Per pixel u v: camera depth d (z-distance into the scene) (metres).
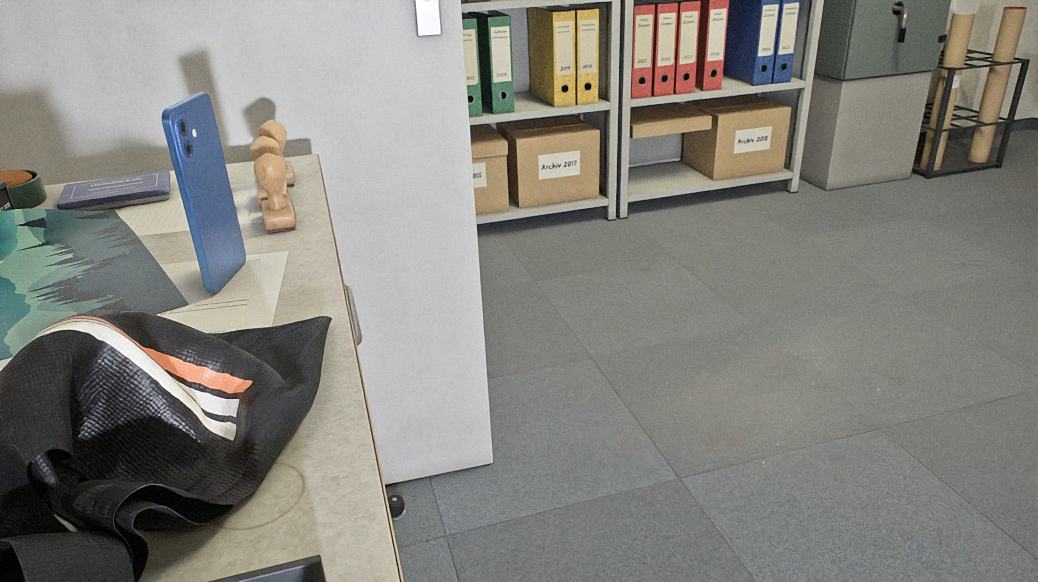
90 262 0.724
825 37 2.887
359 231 1.299
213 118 0.645
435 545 1.410
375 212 1.291
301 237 0.762
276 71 1.152
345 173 1.248
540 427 1.721
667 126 2.773
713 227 2.750
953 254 2.463
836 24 2.817
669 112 2.895
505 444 1.671
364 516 0.402
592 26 2.520
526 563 1.362
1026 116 3.692
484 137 2.674
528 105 2.653
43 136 1.109
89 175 1.148
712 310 2.187
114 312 0.463
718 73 2.730
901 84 2.924
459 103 1.246
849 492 1.493
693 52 2.660
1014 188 2.990
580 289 2.342
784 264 2.446
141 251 0.744
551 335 2.094
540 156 2.685
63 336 0.398
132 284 0.674
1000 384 1.801
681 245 2.616
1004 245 2.510
